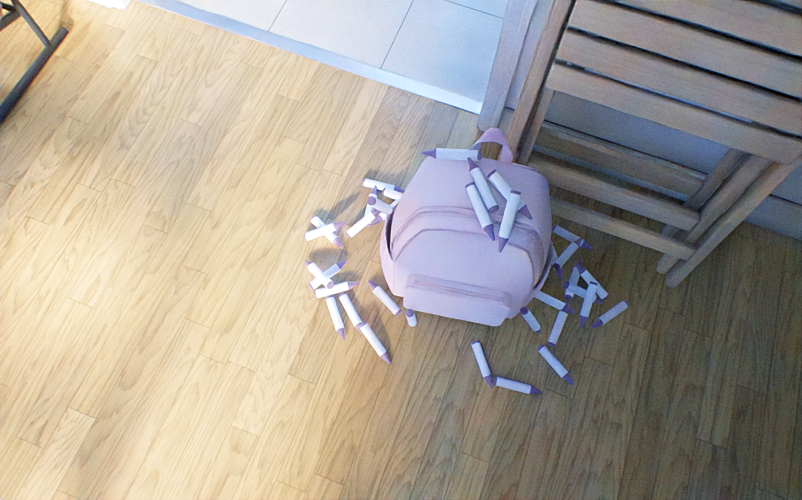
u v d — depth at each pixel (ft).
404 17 5.127
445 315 4.007
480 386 3.953
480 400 3.918
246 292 4.142
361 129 4.681
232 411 3.836
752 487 3.772
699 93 2.838
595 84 3.000
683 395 3.978
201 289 4.139
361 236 4.334
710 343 4.121
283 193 4.444
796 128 2.807
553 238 4.382
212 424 3.801
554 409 3.913
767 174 3.238
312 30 5.038
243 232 4.313
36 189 4.385
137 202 4.374
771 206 4.237
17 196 4.358
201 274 4.180
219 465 3.710
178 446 3.744
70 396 3.836
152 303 4.089
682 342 4.117
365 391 3.914
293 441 3.780
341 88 4.823
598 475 3.767
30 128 4.579
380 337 4.055
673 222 3.833
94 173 4.452
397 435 3.816
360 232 4.346
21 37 4.903
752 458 3.840
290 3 5.141
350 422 3.836
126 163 4.493
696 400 3.968
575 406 3.925
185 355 3.962
